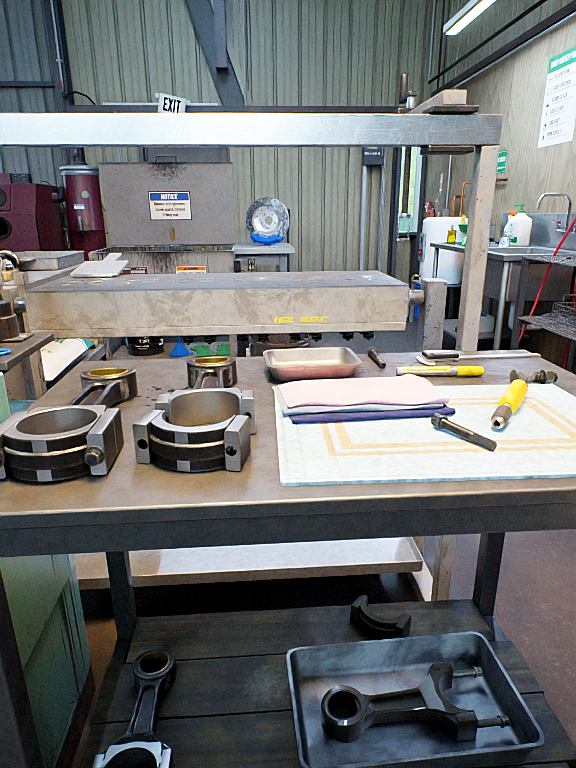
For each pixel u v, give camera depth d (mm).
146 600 1649
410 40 6270
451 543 1437
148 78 6226
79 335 1300
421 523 540
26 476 542
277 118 1071
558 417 693
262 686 1001
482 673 1016
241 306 1305
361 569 1522
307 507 511
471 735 885
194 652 1080
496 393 786
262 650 1084
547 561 1816
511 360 973
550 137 3846
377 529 539
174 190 3742
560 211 3753
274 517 526
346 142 1094
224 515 507
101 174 3664
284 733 911
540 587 1691
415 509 521
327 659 1019
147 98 6273
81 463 549
